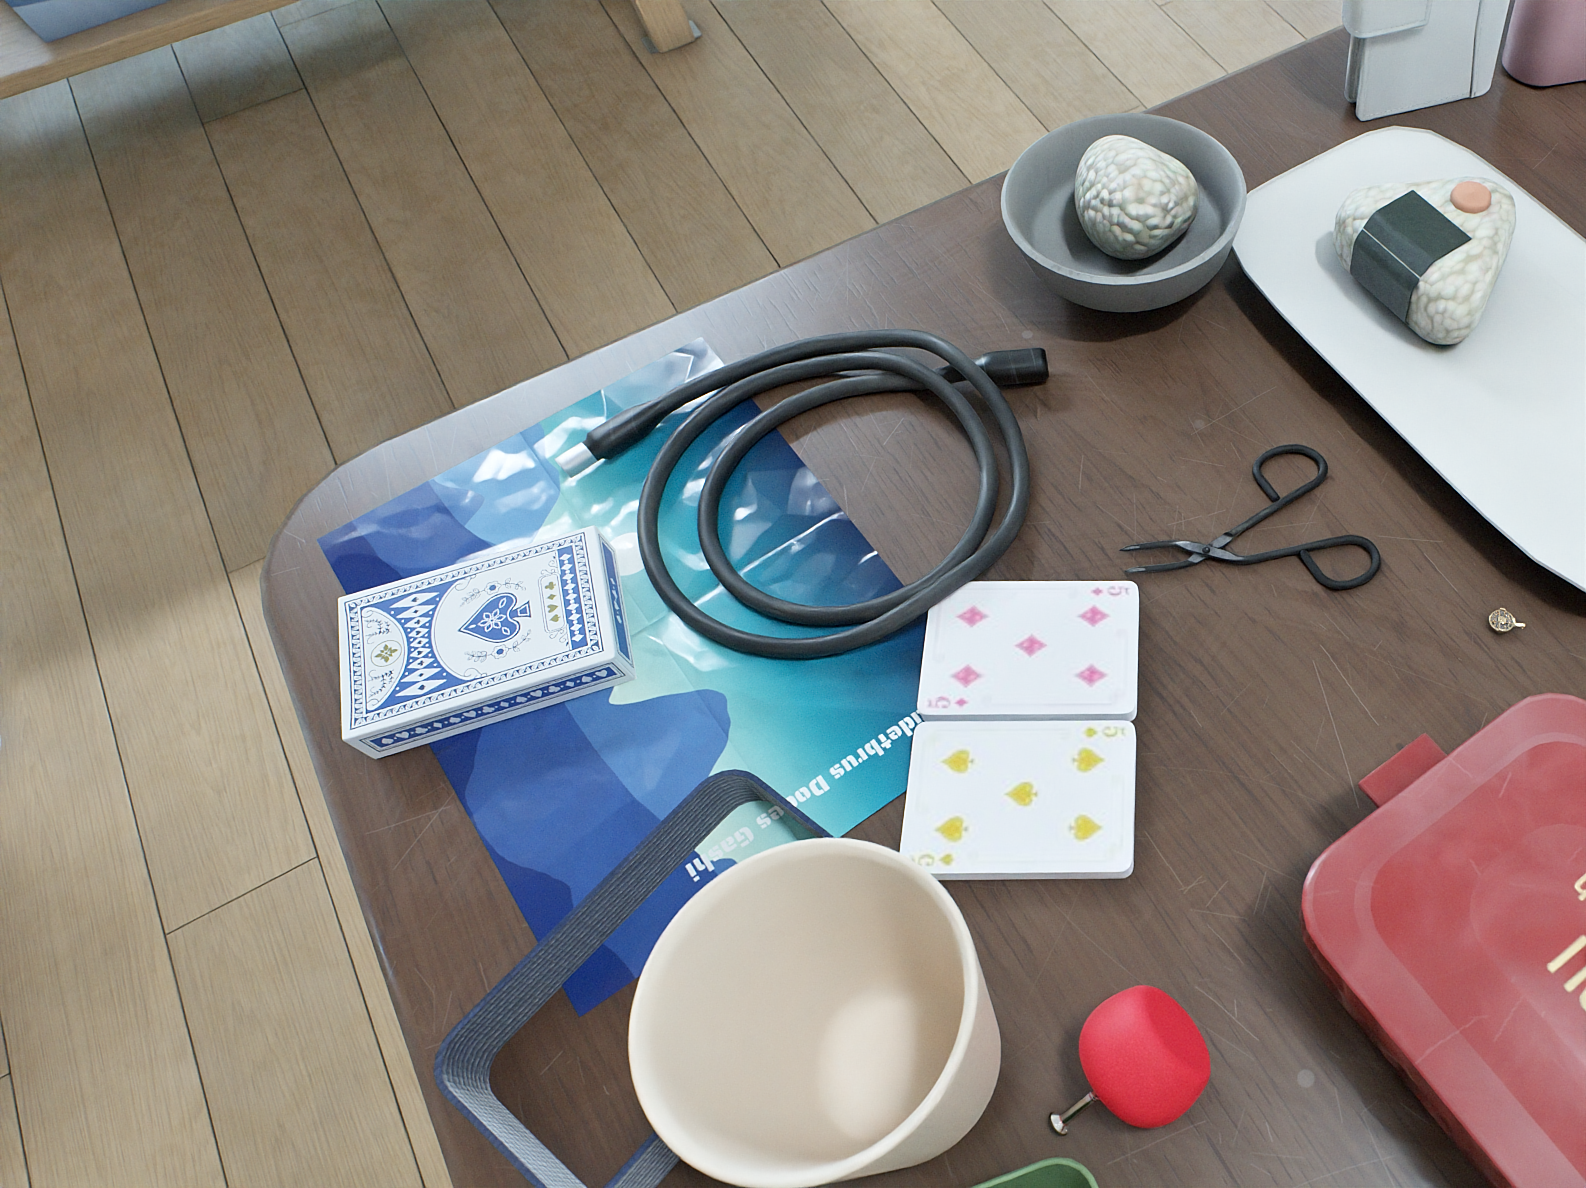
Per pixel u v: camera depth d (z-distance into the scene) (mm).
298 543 422
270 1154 1027
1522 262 476
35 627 1276
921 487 435
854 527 426
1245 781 380
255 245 1549
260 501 1355
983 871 358
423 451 442
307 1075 1058
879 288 482
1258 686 396
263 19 1773
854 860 268
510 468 438
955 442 445
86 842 1161
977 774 373
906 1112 324
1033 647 394
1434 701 394
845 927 299
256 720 1224
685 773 380
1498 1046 290
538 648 383
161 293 1508
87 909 1130
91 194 1594
